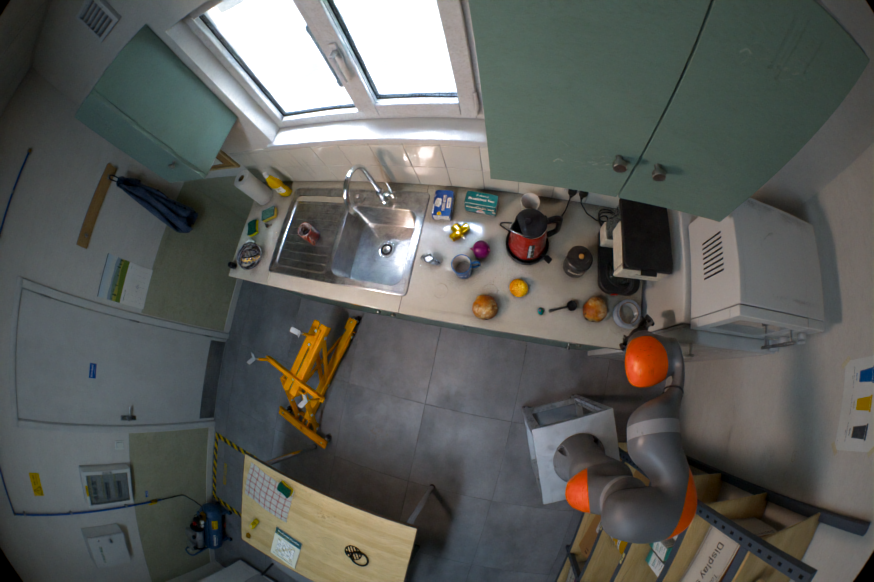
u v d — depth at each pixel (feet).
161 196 5.091
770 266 1.709
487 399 6.588
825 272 1.682
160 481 5.256
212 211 7.164
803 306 1.515
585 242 4.078
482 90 1.532
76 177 3.031
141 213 4.968
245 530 4.370
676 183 1.756
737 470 2.573
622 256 2.966
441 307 4.245
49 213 2.531
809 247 1.592
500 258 4.259
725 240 2.014
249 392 7.740
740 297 1.744
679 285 2.776
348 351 7.480
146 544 3.916
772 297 1.649
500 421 6.404
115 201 4.191
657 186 1.874
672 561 1.855
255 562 6.245
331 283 4.667
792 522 1.016
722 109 1.016
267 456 7.149
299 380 5.800
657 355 2.041
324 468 6.807
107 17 1.121
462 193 4.625
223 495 7.047
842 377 1.143
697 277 2.491
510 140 1.909
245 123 3.688
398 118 3.732
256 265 5.039
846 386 1.037
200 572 5.343
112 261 4.360
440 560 5.668
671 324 2.842
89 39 1.263
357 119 3.869
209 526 5.886
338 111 3.789
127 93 1.773
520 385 6.529
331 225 4.958
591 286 3.916
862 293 0.991
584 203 4.220
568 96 1.406
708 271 2.285
